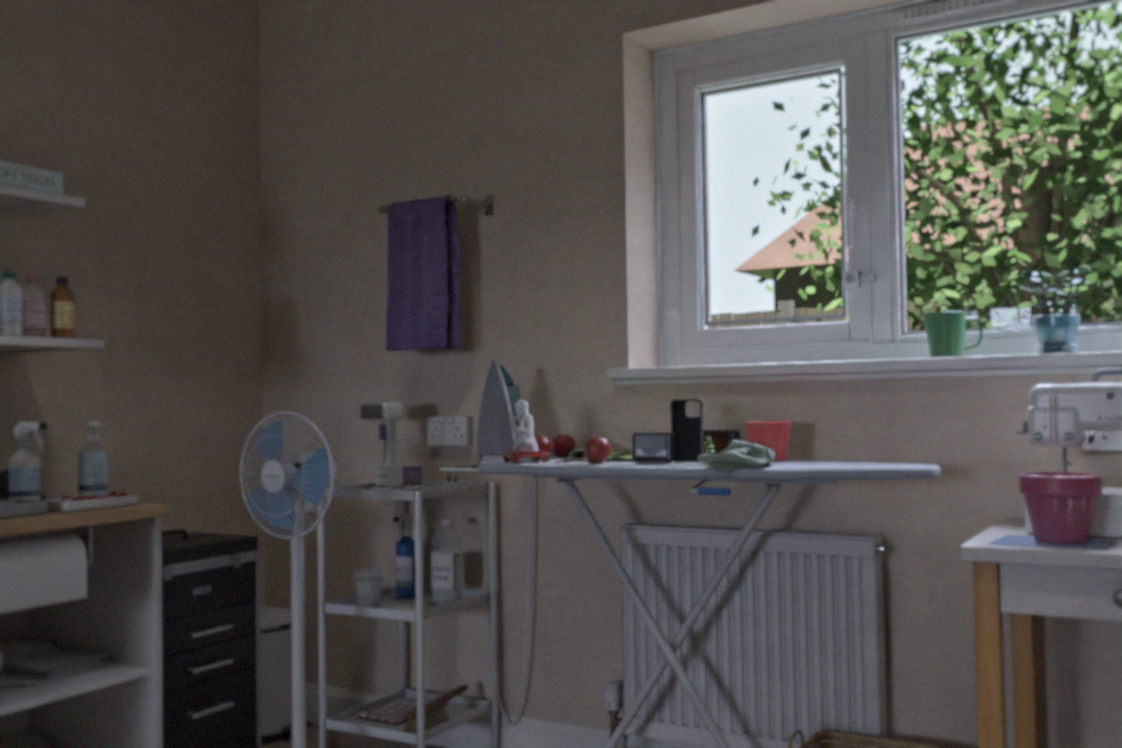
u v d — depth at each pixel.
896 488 2.613
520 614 3.150
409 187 3.372
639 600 2.663
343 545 3.493
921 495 2.584
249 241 3.644
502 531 3.185
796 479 2.338
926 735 2.573
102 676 2.562
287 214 3.632
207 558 3.004
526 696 3.137
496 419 2.912
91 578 2.760
